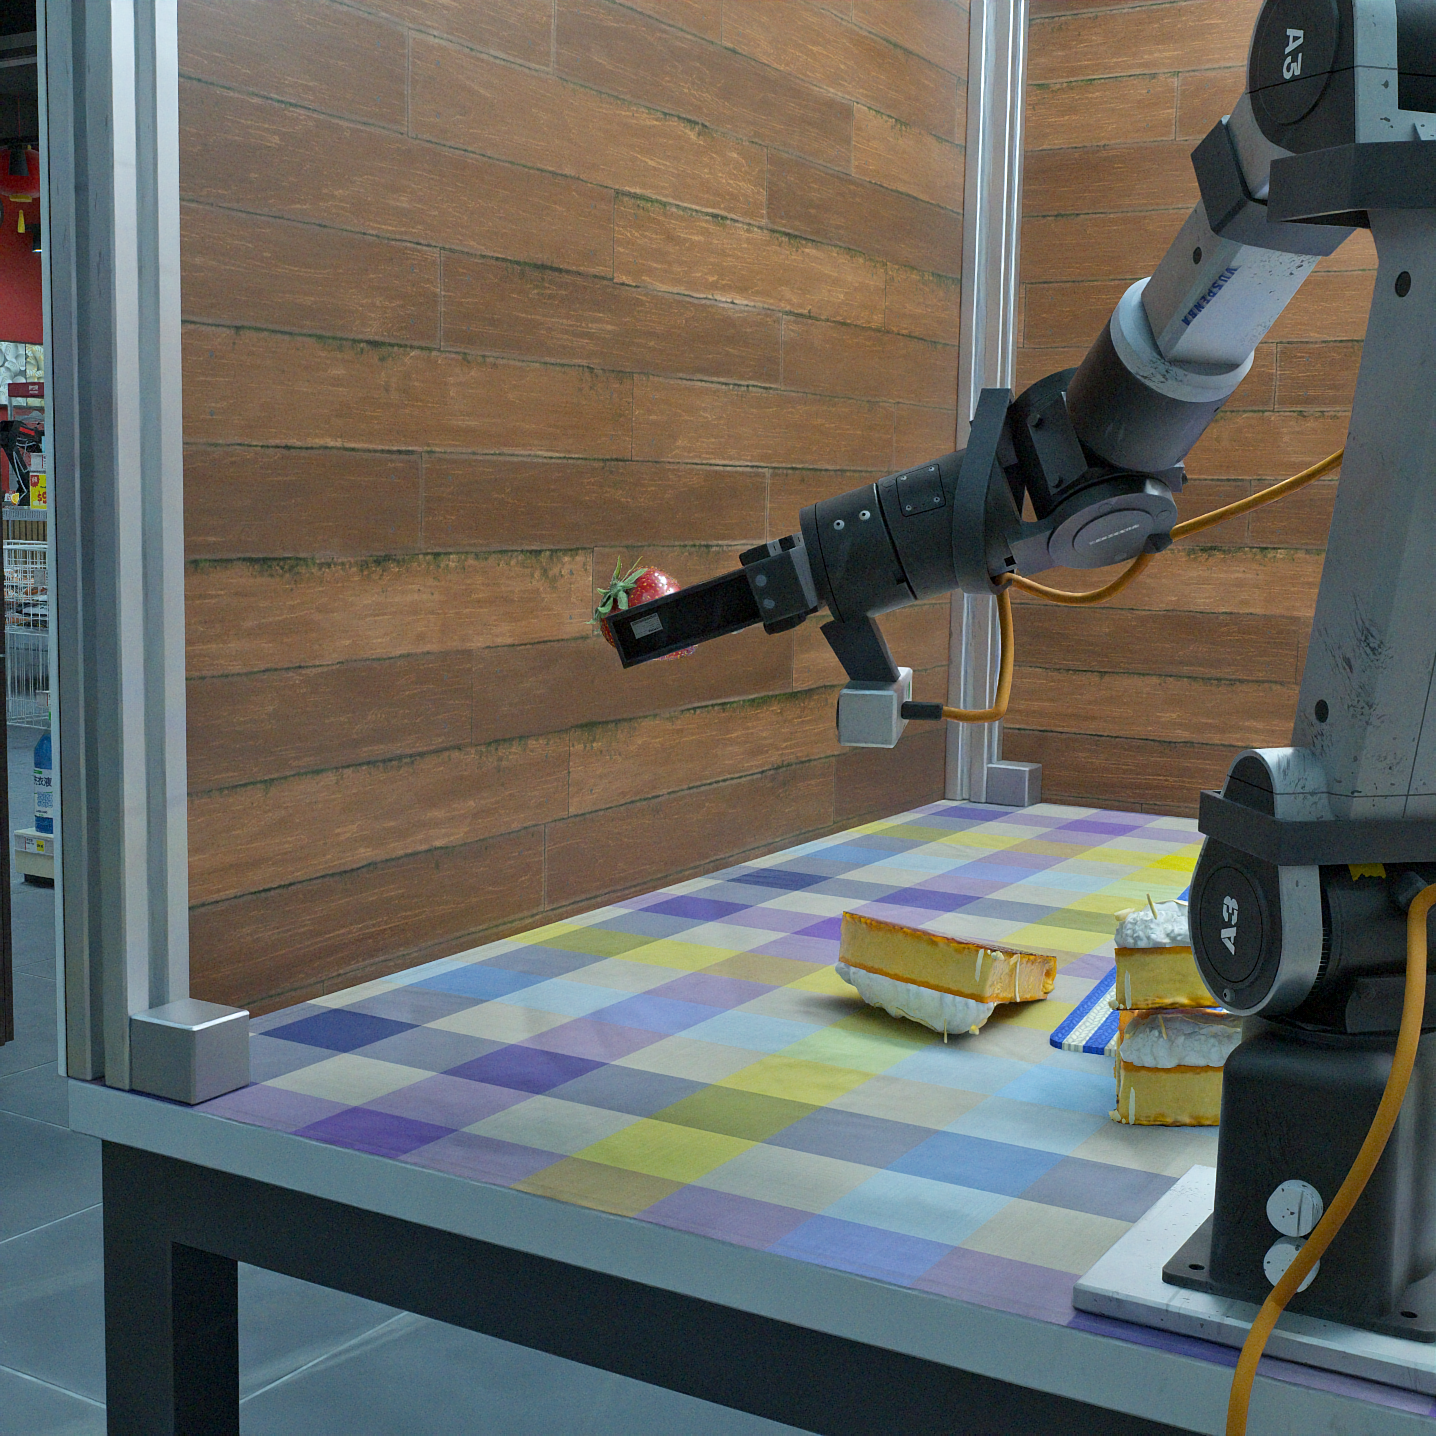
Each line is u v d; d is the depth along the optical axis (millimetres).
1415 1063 635
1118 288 1656
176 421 858
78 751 859
